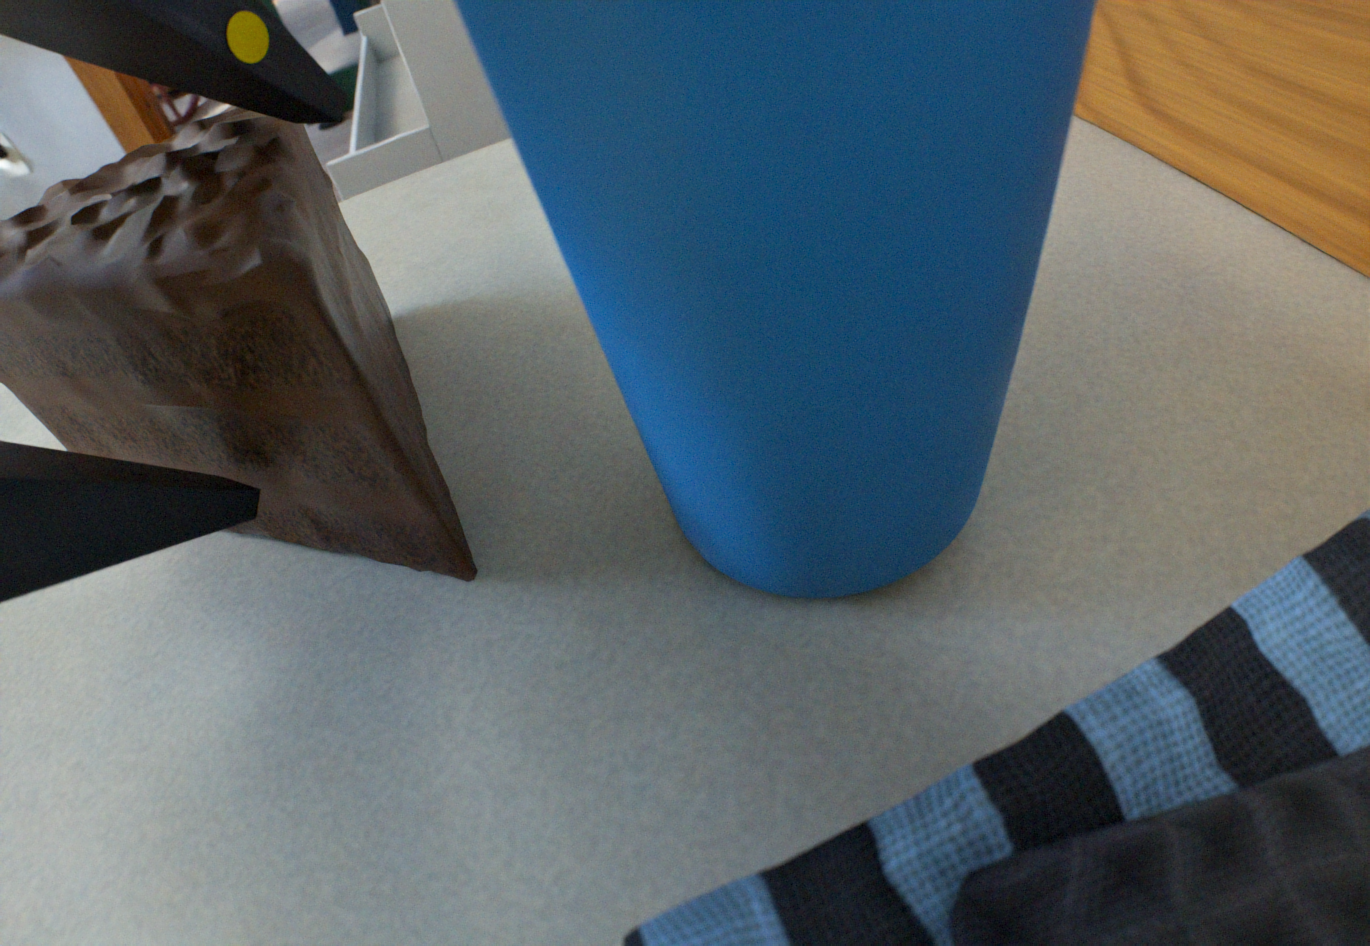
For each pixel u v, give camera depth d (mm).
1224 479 118
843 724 104
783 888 68
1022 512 122
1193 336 142
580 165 64
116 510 101
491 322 189
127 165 131
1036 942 57
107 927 99
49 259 104
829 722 105
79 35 98
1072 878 59
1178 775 73
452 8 309
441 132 342
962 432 94
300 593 139
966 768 77
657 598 124
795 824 96
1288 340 137
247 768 114
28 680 136
